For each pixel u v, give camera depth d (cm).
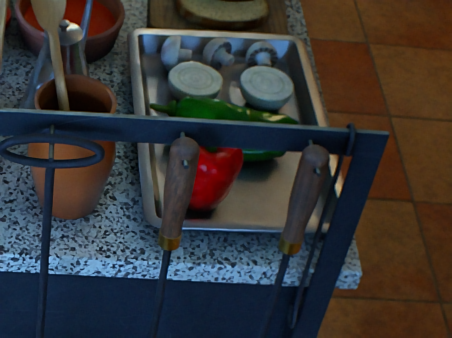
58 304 131.9
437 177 266.1
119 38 149.6
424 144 274.3
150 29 146.3
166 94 141.5
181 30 146.4
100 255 122.3
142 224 125.8
